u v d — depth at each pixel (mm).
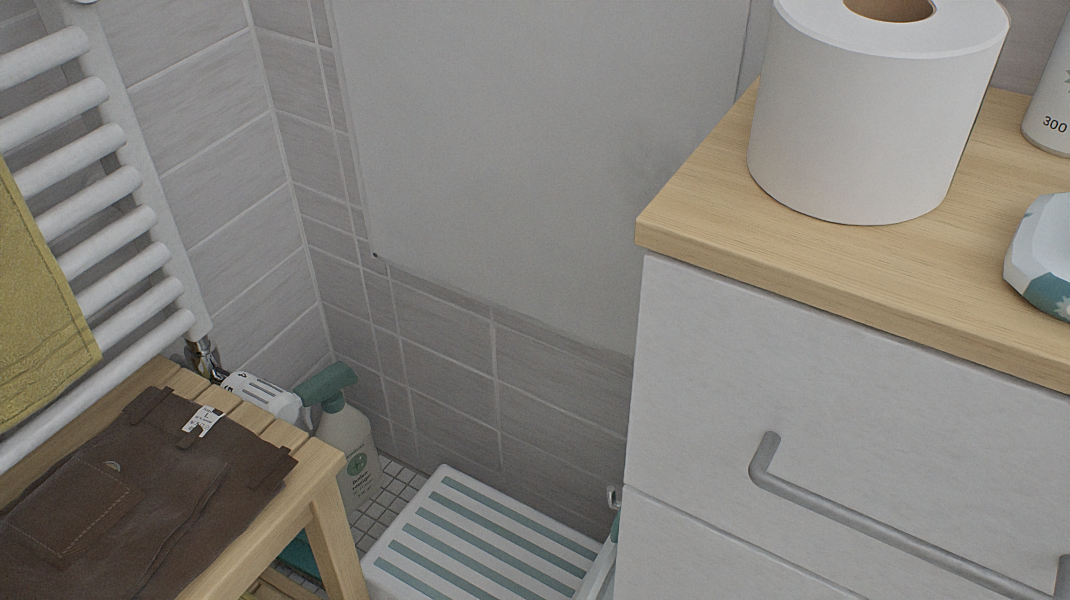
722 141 516
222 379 931
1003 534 455
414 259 1002
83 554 688
